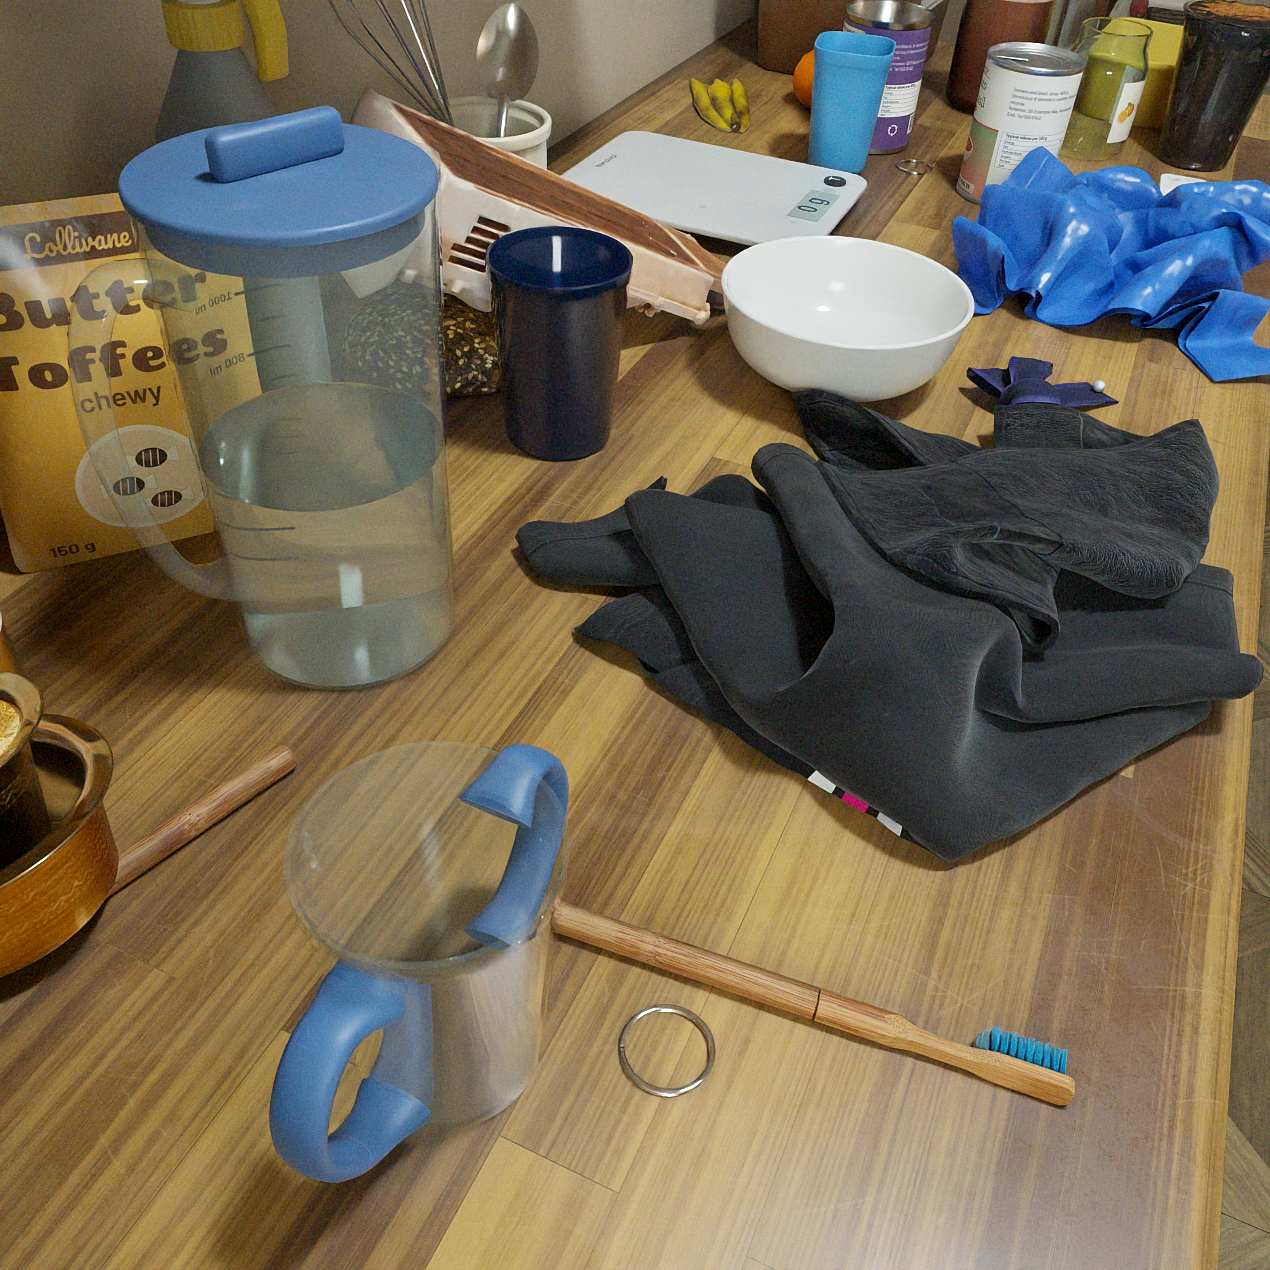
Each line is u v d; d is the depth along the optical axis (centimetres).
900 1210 34.6
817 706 44.7
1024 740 47.8
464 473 62.5
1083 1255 33.9
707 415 68.2
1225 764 49.0
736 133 105.4
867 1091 37.3
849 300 75.0
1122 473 59.7
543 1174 34.9
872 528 54.1
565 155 99.1
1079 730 47.9
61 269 46.1
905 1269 33.3
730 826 45.2
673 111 109.1
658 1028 38.6
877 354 63.1
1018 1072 37.0
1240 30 94.8
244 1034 37.8
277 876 42.4
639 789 46.4
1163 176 99.2
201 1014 38.2
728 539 52.8
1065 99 89.3
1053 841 45.4
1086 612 55.4
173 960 39.7
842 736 44.6
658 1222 34.0
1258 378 74.9
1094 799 47.2
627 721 49.2
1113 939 42.1
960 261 82.4
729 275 69.6
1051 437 63.9
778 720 45.5
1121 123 102.0
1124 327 79.5
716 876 43.4
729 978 39.2
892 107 100.0
